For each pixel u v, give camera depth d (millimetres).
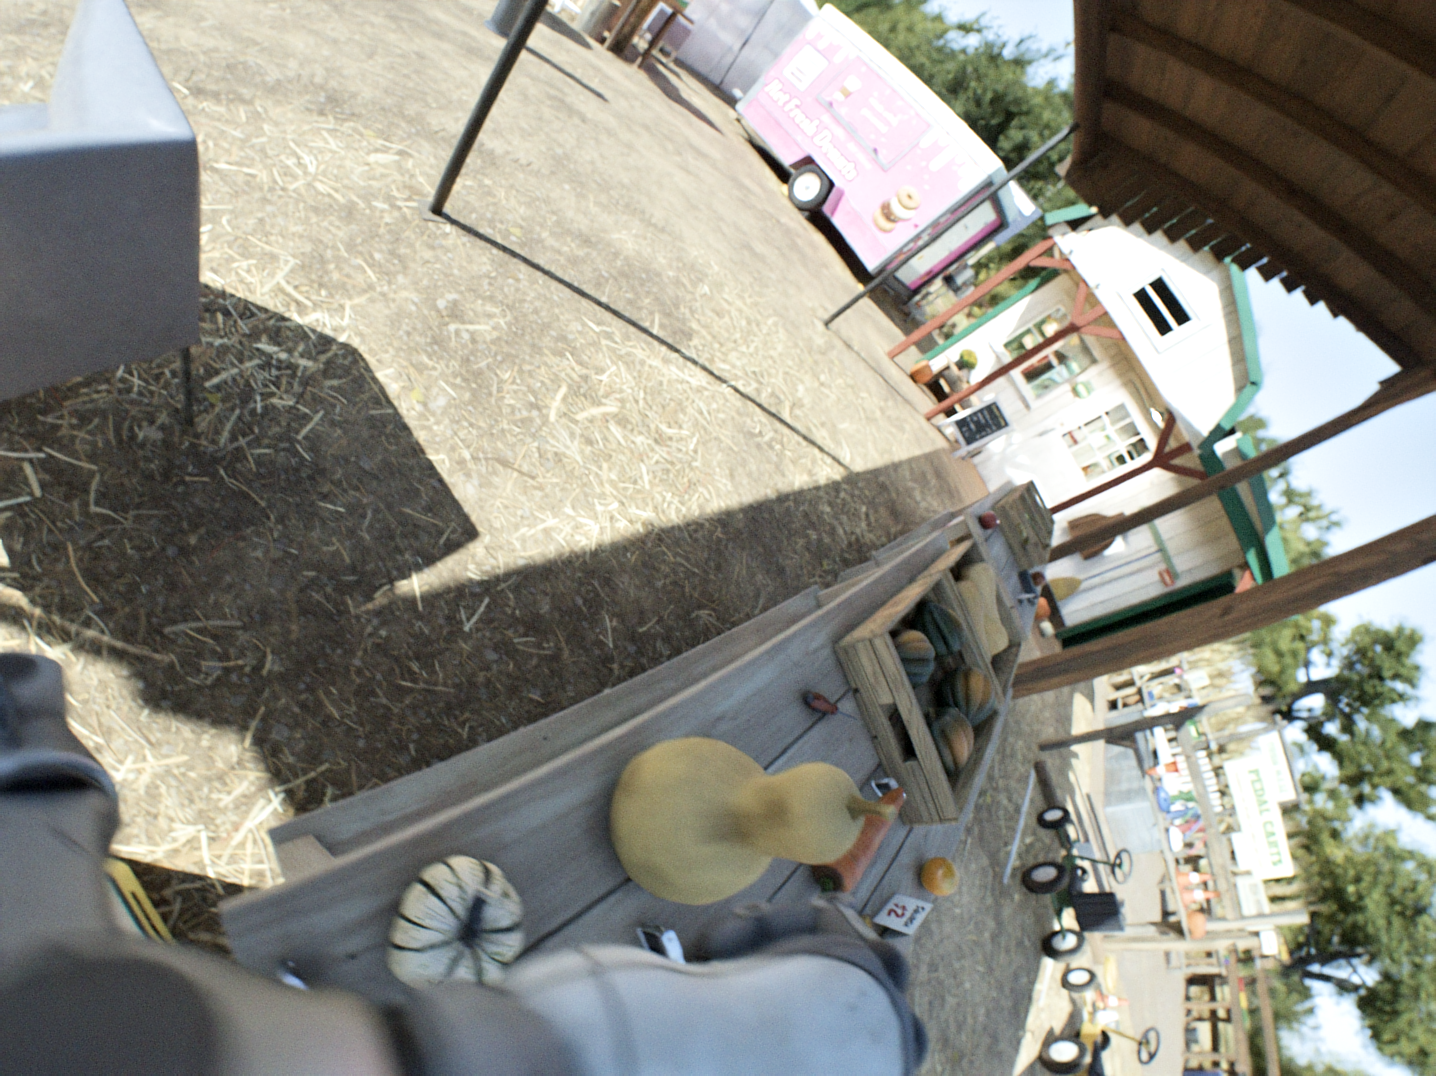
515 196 2283
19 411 840
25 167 401
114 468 926
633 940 436
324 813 726
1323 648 13440
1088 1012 1979
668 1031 88
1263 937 1821
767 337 3188
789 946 111
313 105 1805
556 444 1683
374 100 2058
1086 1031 1834
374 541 1206
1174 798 3473
